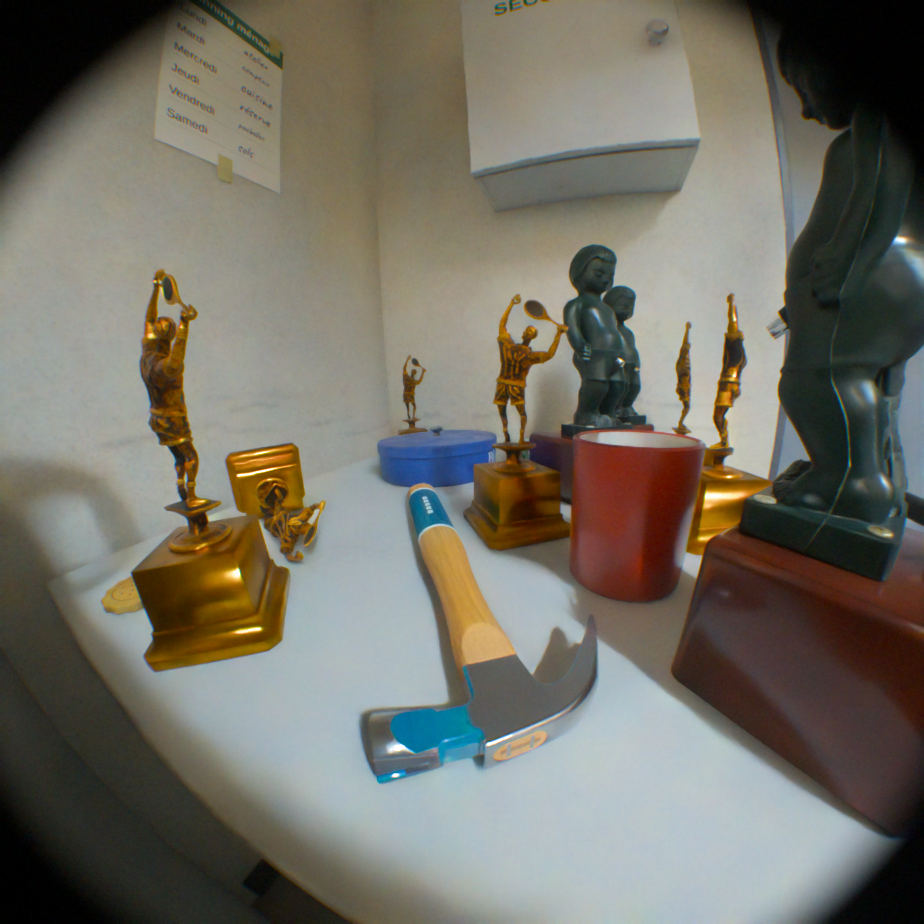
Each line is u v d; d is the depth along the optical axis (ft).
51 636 0.704
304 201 1.534
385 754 0.286
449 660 0.495
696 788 0.260
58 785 0.371
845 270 0.194
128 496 0.972
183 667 0.450
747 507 0.334
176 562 0.453
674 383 1.804
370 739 0.294
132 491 0.986
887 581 0.206
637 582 0.569
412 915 0.183
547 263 1.867
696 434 1.834
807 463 0.348
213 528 0.559
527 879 0.208
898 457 0.234
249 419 1.460
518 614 0.597
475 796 0.291
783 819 0.201
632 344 1.418
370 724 0.309
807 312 0.256
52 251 0.610
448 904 0.192
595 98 1.095
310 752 0.338
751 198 1.298
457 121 1.730
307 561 0.833
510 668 0.399
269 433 1.579
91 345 0.795
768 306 1.456
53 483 0.733
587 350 1.011
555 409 2.132
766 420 1.640
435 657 0.502
